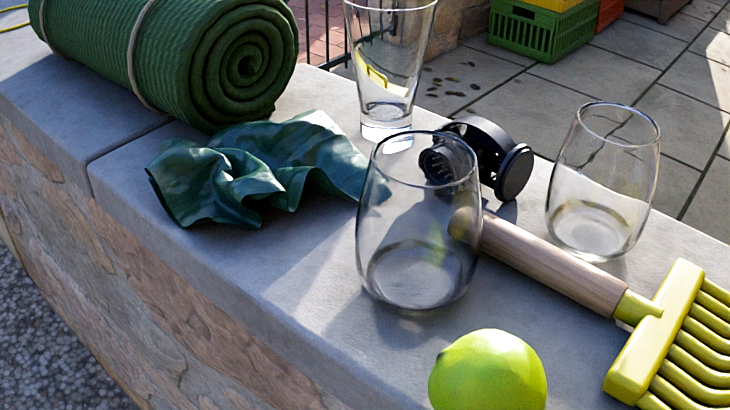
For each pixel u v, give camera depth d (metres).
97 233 0.758
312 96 0.701
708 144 2.086
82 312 1.073
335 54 2.599
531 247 0.451
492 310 0.440
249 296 0.454
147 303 0.726
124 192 0.553
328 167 0.564
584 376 0.389
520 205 0.541
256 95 0.635
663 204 1.781
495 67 2.535
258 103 0.635
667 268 0.472
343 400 0.430
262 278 0.465
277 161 0.577
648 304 0.405
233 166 0.548
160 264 0.615
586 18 2.708
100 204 0.609
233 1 0.559
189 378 0.782
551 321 0.430
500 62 2.579
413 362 0.402
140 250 0.638
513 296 0.451
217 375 0.692
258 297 0.451
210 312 0.577
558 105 2.277
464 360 0.326
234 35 0.570
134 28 0.576
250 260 0.481
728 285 0.453
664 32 3.045
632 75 2.546
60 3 0.697
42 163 0.799
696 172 1.930
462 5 2.589
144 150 0.610
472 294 0.453
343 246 0.496
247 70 0.623
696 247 0.493
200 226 0.514
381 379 0.392
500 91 2.354
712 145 2.081
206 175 0.538
